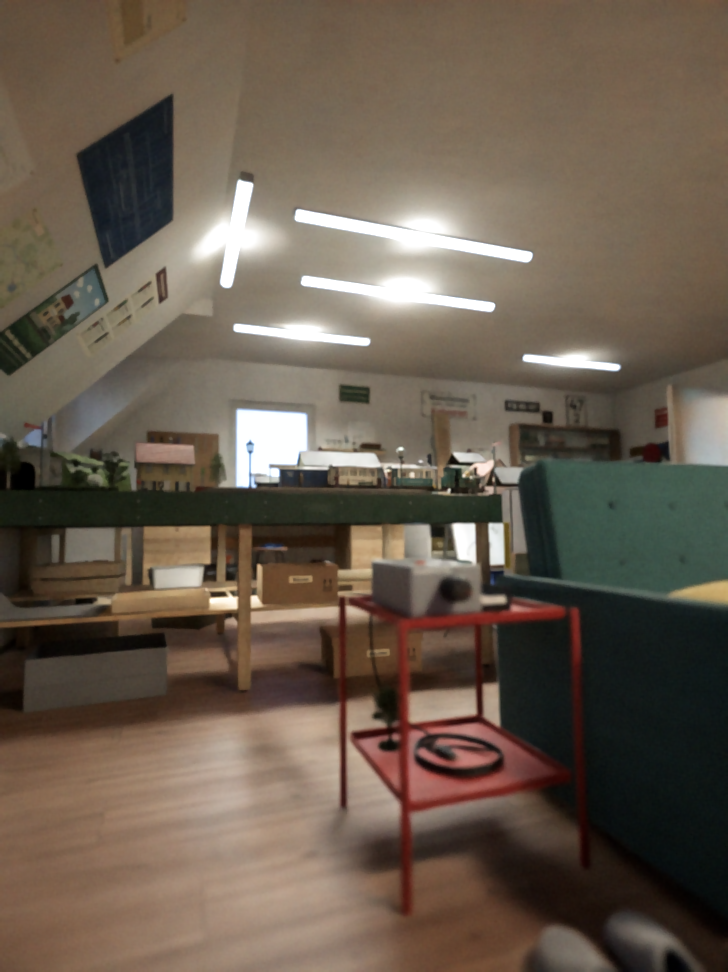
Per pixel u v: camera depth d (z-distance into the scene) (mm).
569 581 1382
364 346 5094
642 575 1531
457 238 3190
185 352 4609
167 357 4740
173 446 2834
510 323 4557
